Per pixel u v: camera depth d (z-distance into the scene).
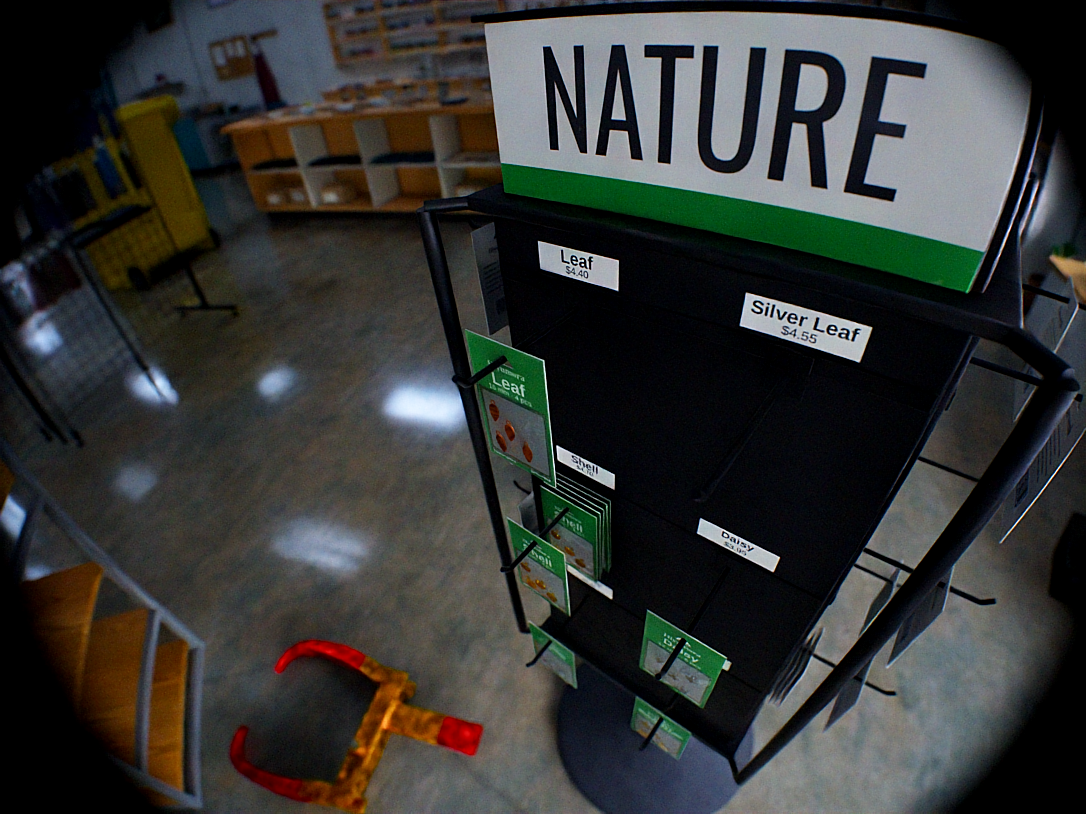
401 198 4.322
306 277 3.433
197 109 6.155
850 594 1.410
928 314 0.201
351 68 5.757
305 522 1.754
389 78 5.724
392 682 1.228
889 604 0.276
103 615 1.466
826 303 0.240
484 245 0.464
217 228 4.585
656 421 0.364
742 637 0.450
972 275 0.196
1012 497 0.300
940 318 0.199
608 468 0.435
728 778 1.058
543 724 1.207
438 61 5.296
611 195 0.290
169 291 3.493
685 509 0.399
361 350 2.626
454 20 5.043
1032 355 0.173
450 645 1.383
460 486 1.845
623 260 0.303
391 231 4.018
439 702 1.261
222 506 1.831
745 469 0.335
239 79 6.221
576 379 0.394
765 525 0.352
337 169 4.445
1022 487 0.288
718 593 0.435
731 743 0.614
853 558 0.321
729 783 1.050
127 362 2.735
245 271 3.633
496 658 1.348
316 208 4.327
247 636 1.419
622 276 0.310
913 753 1.057
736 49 0.206
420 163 3.821
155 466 2.024
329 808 1.062
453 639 1.397
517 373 0.304
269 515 1.787
